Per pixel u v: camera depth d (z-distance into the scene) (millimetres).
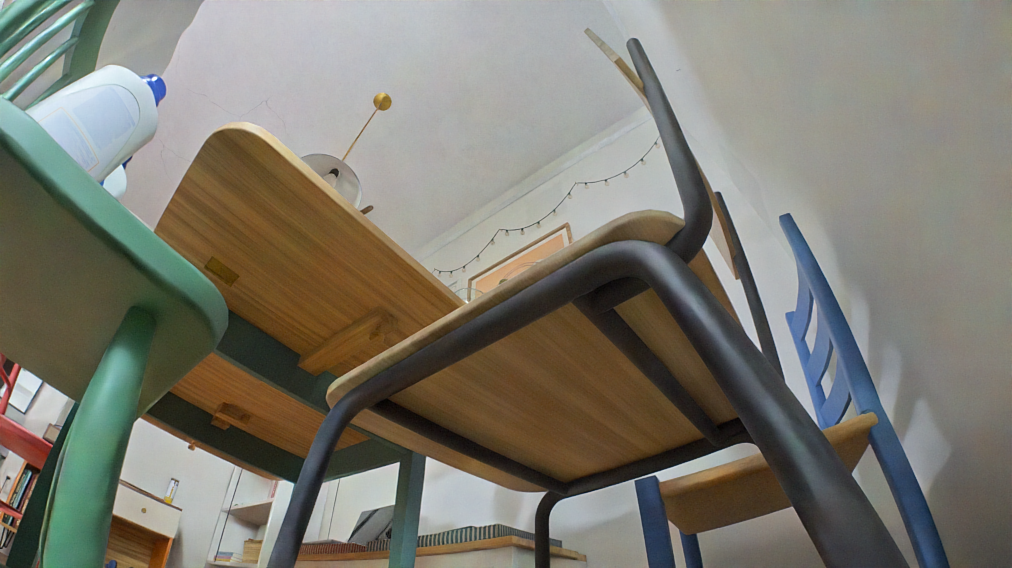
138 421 2181
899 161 366
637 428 425
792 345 1004
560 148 2446
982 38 158
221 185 516
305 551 1192
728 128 1110
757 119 818
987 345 297
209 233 577
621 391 368
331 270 637
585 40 1975
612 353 325
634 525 1005
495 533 835
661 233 239
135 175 2434
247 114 2211
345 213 559
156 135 2235
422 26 1923
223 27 1814
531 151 2463
